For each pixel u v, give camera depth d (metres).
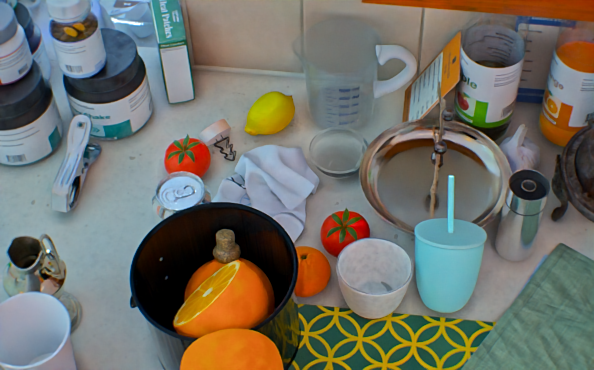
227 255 1.107
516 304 1.160
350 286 1.097
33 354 1.115
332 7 1.291
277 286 1.166
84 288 1.185
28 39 1.318
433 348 1.127
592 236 1.223
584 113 1.252
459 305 1.129
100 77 1.243
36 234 1.234
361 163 1.236
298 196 1.223
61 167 1.242
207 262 1.132
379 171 1.257
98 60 1.228
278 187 1.221
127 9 1.605
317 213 1.250
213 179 1.284
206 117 1.349
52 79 1.397
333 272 1.196
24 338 1.091
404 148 1.280
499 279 1.187
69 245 1.224
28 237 1.071
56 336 1.099
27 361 1.112
